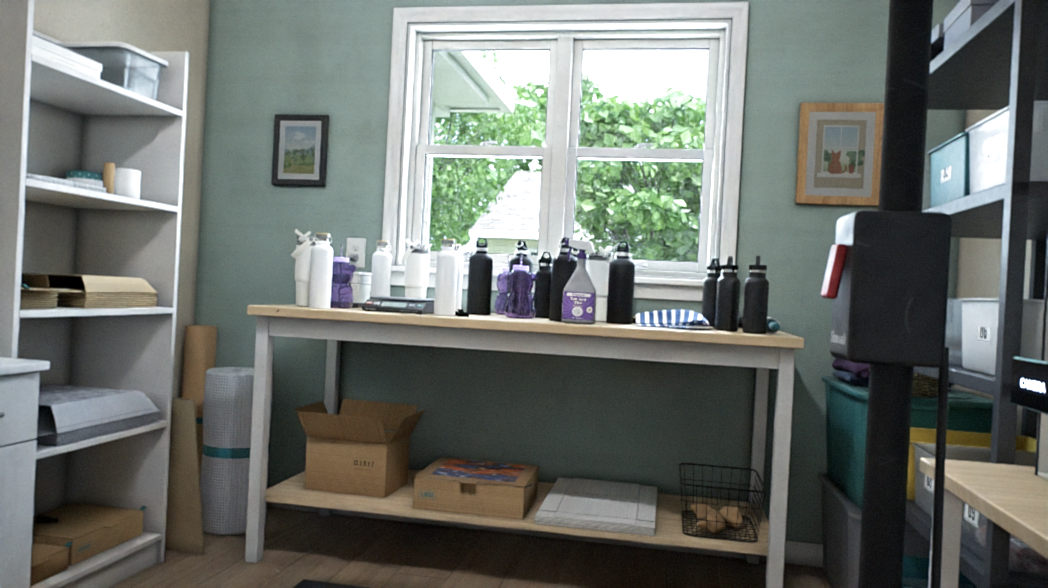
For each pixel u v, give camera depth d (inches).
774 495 94.94
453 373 128.56
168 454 105.87
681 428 121.85
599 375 124.20
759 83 119.92
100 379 107.24
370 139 131.35
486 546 119.17
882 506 16.60
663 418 122.35
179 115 104.57
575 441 124.85
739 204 120.39
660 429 122.43
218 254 136.36
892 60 16.75
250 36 135.42
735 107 120.12
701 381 121.32
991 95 82.00
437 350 129.08
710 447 121.03
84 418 91.03
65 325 106.76
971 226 76.40
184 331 134.46
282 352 134.10
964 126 114.62
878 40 116.82
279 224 134.29
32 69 84.01
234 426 117.84
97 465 107.27
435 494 105.89
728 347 96.18
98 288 93.53
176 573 102.21
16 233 79.64
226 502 117.72
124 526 101.14
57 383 105.88
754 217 119.97
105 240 107.19
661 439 122.40
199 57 134.65
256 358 107.43
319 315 104.30
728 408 120.57
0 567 71.83
